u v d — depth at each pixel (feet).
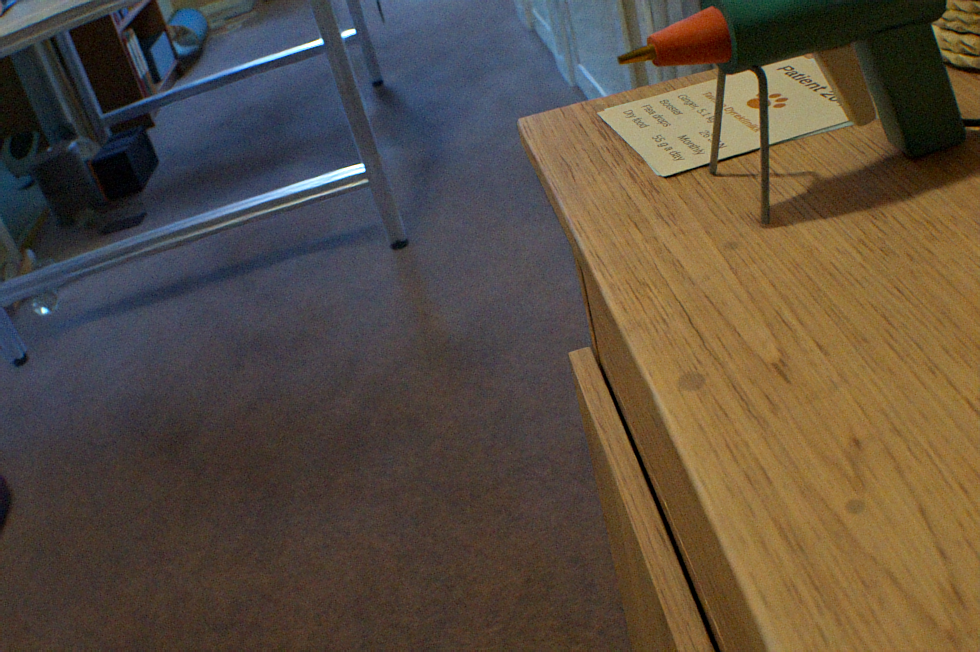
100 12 5.529
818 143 1.468
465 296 6.144
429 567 4.230
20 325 7.563
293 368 5.915
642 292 1.229
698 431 0.983
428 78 10.220
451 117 8.991
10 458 5.825
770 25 1.164
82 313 7.415
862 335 1.044
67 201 9.158
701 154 1.515
